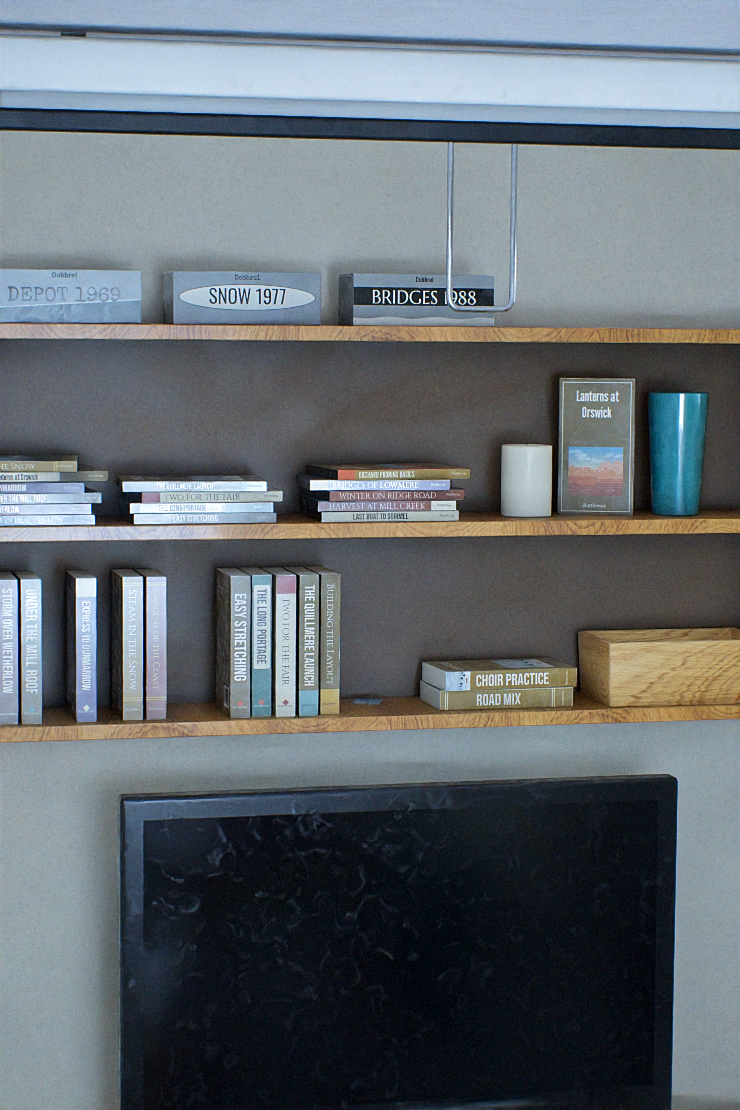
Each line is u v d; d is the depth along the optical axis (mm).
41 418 3258
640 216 3438
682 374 3466
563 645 3461
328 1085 3231
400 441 3378
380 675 3401
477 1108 3284
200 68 2799
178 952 3166
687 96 2941
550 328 3244
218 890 3171
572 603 3458
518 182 3392
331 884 3206
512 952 3275
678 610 3497
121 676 3189
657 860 3313
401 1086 3255
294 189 3318
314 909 3204
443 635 3418
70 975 3344
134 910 3148
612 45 2925
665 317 3461
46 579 3279
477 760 3455
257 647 3216
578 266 3423
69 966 3343
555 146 3400
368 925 3224
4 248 3234
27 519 3117
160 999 3166
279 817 3181
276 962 3198
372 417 3365
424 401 3380
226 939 3180
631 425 3354
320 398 3345
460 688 3286
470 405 3397
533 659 3408
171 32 2831
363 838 3211
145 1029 3165
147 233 3277
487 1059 3280
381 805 3213
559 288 3420
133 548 3303
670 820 3312
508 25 2741
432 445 3389
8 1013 3329
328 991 3219
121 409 3282
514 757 3467
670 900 3323
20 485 3110
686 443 3349
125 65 2779
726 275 3477
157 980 3163
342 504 3214
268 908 3189
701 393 3350
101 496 3141
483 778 3459
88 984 3352
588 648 3404
